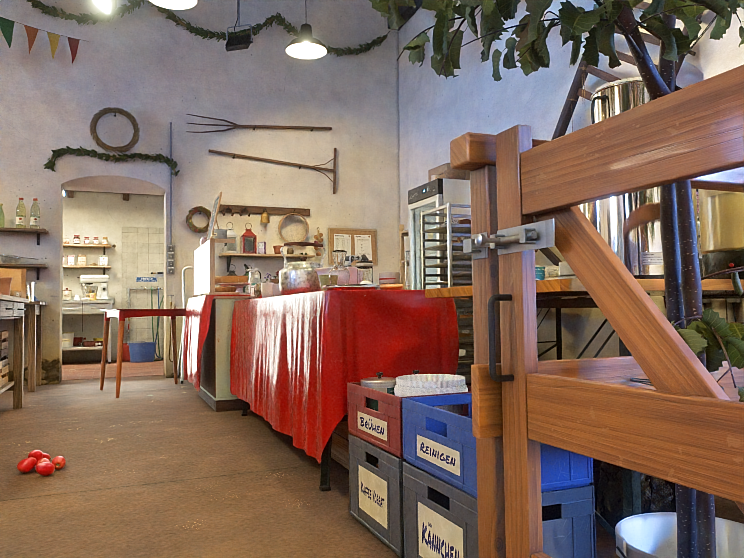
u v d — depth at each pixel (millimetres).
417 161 7205
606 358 1230
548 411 1008
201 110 6801
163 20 6703
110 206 9187
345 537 1881
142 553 1780
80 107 6342
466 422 1382
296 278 3092
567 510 1408
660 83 1079
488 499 1164
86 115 6359
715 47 3626
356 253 7378
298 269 3096
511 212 1099
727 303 3548
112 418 4072
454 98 6428
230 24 6986
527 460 1058
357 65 7543
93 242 8941
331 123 7371
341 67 7459
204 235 6741
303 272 3092
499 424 1128
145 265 9322
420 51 1102
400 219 7622
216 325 4281
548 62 1150
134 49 6582
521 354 1071
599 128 904
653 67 1074
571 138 960
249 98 7014
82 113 6346
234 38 5188
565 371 1190
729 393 1352
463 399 1768
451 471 1449
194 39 6825
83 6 6407
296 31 7159
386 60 7681
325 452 2405
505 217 1116
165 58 6691
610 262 920
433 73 6868
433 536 1532
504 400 1117
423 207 5927
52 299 6163
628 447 851
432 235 5480
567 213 1008
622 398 862
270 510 2146
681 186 1094
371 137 7557
